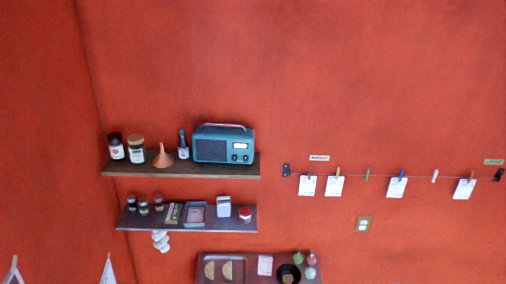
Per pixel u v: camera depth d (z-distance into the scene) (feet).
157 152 5.318
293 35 4.459
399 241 6.487
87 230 4.538
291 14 4.322
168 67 4.679
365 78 4.774
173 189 5.801
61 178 3.838
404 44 4.527
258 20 4.359
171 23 4.374
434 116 5.091
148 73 4.723
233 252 6.628
